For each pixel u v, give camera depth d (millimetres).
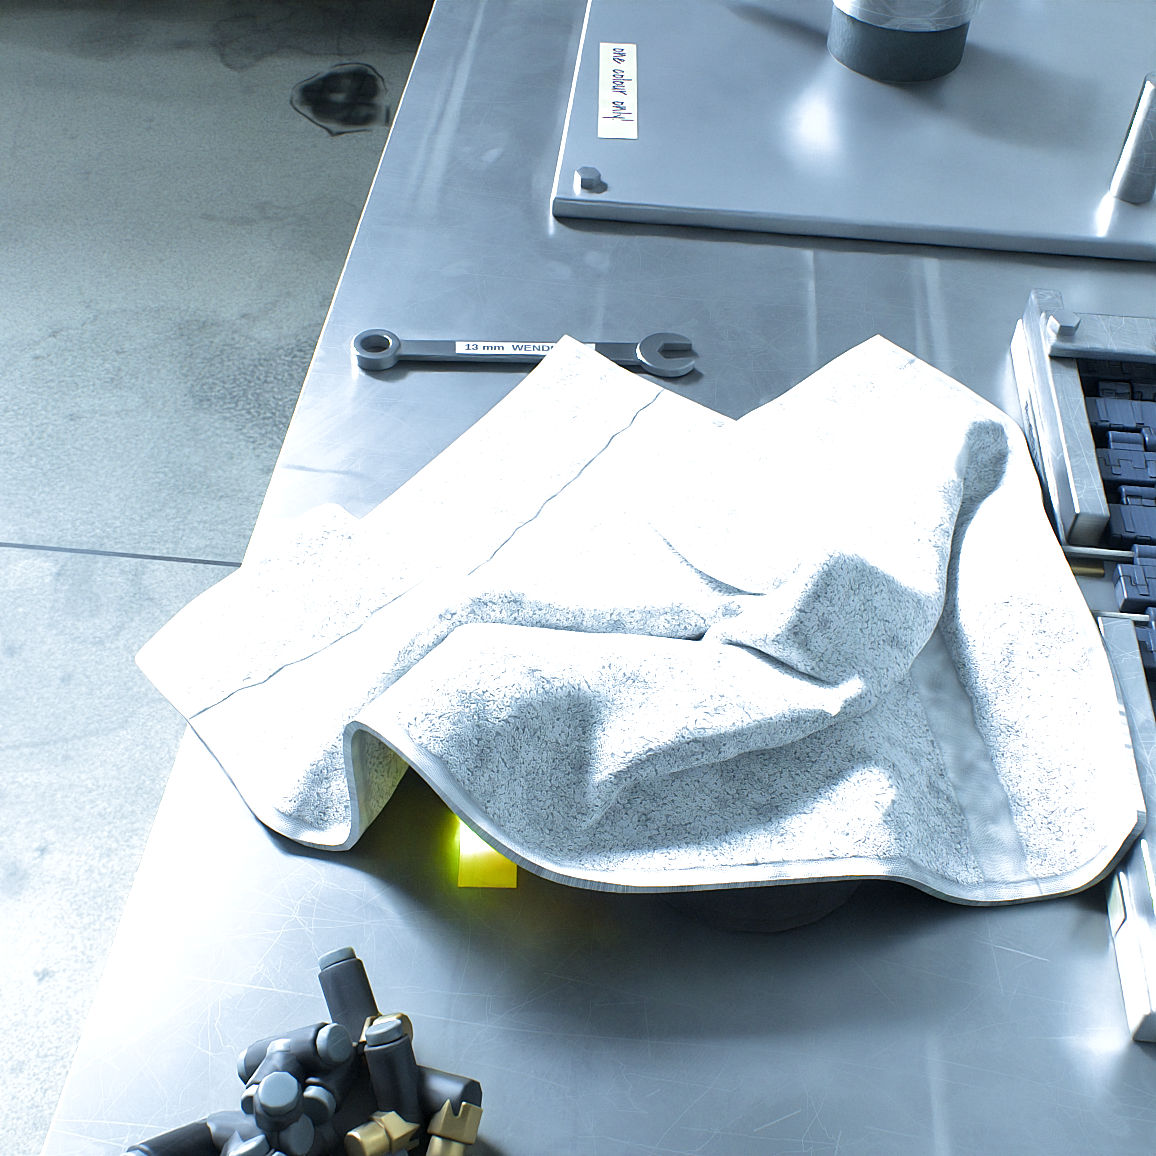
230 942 548
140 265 2356
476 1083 492
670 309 820
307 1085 488
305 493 712
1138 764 565
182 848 575
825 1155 500
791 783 564
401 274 835
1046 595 618
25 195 2482
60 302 2284
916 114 944
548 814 545
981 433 726
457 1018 530
